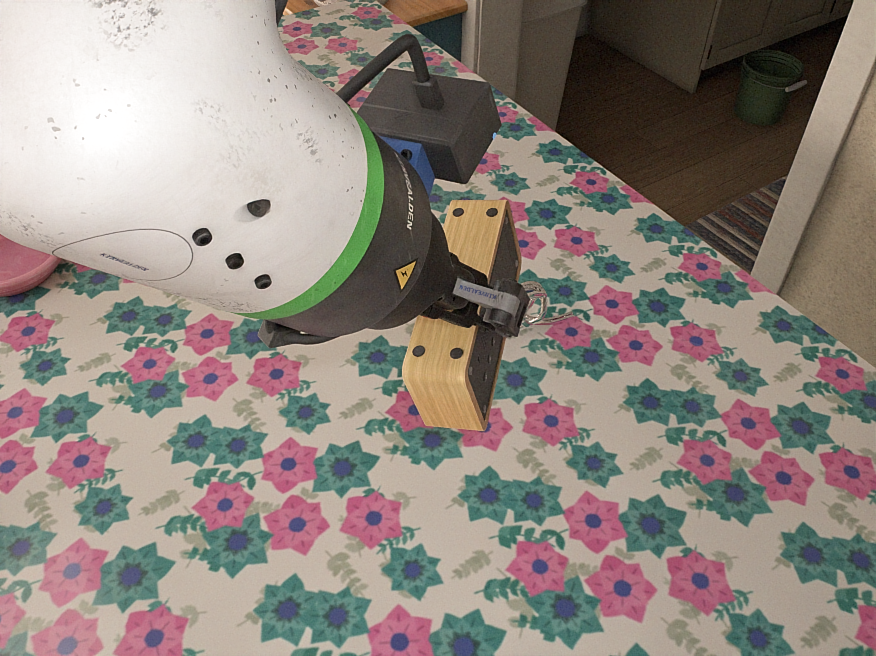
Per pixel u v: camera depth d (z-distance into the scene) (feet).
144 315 2.761
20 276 2.747
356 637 1.985
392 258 1.152
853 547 2.171
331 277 1.061
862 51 3.833
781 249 4.719
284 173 0.895
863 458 2.376
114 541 2.161
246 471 2.322
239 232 0.888
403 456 2.365
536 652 1.964
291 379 2.568
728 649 1.973
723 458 2.372
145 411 2.471
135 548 2.147
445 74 3.951
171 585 2.075
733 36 9.335
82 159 0.727
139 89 0.739
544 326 2.746
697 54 9.330
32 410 2.468
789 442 2.415
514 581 2.094
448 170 1.388
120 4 0.750
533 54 7.257
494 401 2.514
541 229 3.113
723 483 2.311
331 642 1.976
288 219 0.931
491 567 2.121
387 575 2.102
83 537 2.168
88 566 2.109
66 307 2.785
